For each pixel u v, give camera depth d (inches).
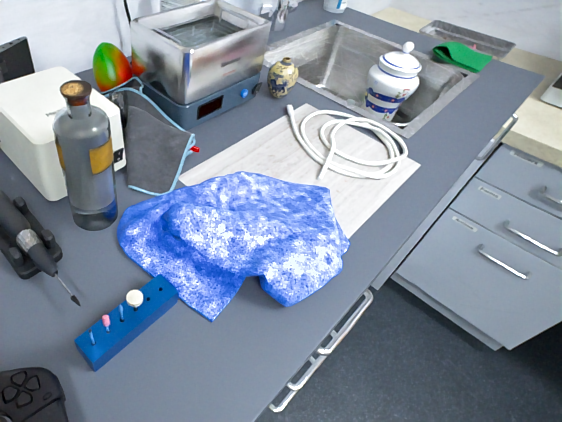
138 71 23.21
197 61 20.28
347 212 19.63
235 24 24.95
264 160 22.08
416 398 47.58
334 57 39.81
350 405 46.41
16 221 15.86
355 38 37.53
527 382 50.19
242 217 16.90
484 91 30.37
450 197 43.73
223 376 13.50
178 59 20.01
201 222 16.21
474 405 47.58
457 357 51.75
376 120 25.98
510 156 38.93
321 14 39.92
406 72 30.42
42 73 19.90
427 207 20.40
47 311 14.71
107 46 23.41
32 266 15.51
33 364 13.29
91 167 14.75
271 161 22.07
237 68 23.19
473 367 50.96
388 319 54.99
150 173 20.30
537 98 41.99
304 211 18.44
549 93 40.61
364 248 18.08
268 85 26.73
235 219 16.66
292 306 15.65
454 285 50.10
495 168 40.38
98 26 26.88
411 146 24.28
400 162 22.61
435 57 34.36
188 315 15.04
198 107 22.63
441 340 53.31
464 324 54.36
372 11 57.53
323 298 16.02
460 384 49.24
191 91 21.37
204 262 16.18
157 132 22.03
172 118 22.89
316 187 19.95
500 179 40.52
